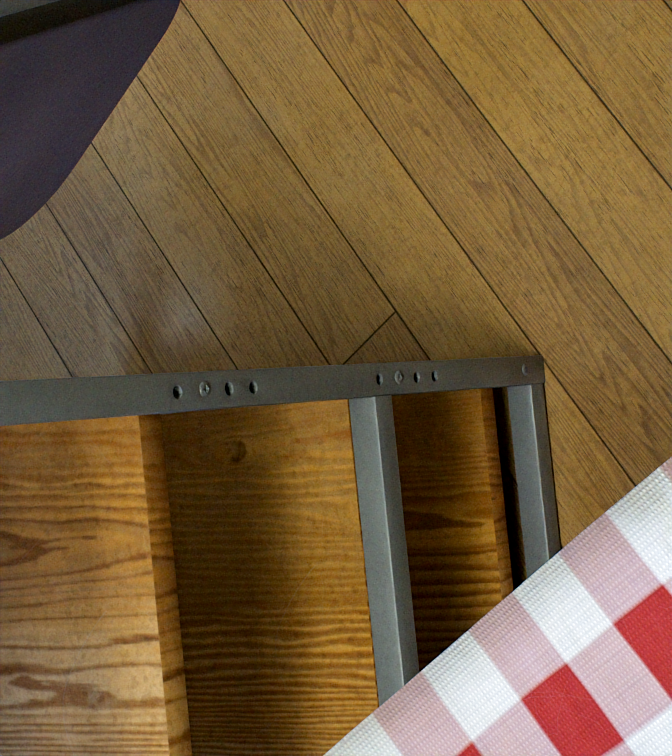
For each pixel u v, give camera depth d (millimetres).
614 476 1341
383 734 583
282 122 1521
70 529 1035
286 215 1521
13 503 1063
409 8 1439
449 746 571
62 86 103
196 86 1577
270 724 1227
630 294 1328
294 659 1213
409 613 1172
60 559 1040
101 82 110
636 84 1320
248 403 1047
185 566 1270
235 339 1560
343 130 1482
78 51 101
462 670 566
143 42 111
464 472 1347
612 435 1341
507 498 1398
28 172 111
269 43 1526
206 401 1013
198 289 1584
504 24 1386
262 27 1530
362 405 1170
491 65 1394
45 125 106
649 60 1314
